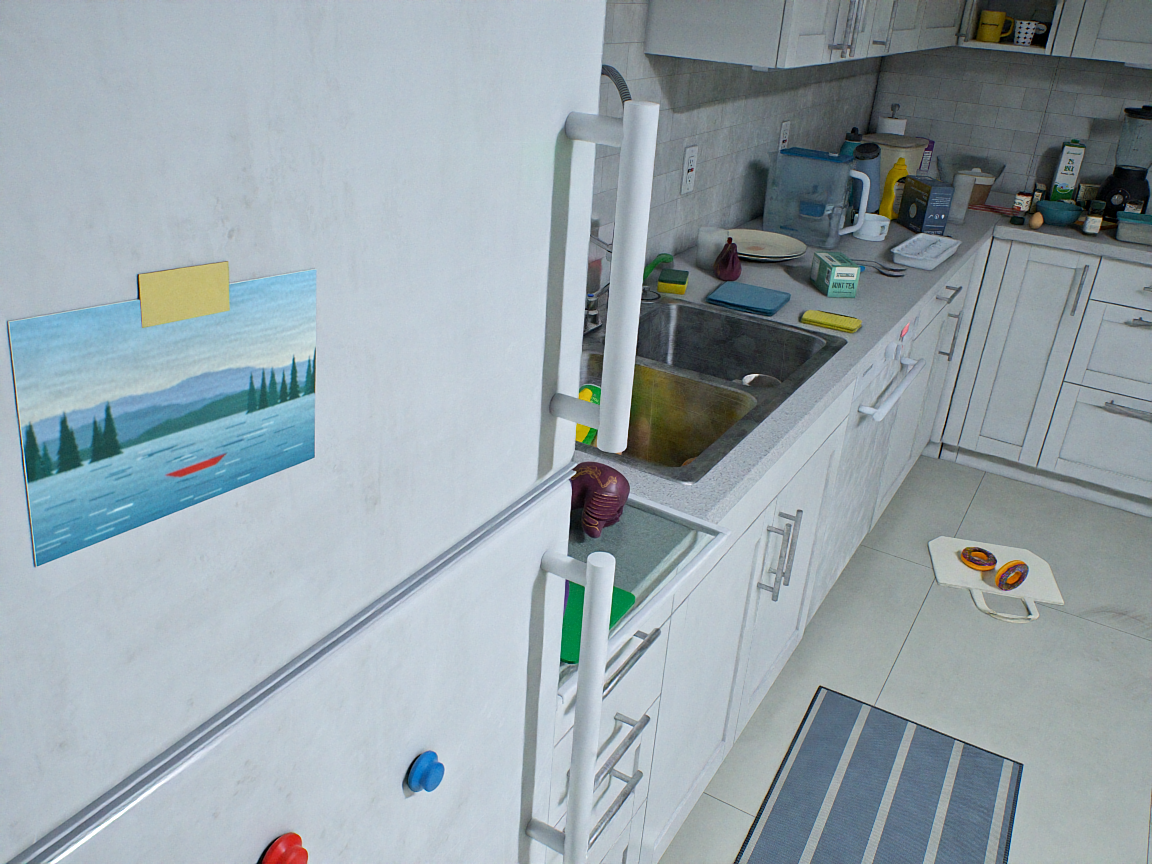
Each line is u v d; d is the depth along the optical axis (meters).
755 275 2.429
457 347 0.587
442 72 0.505
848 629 2.637
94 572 0.403
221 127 0.397
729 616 1.766
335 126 0.451
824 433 1.991
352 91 0.454
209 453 0.438
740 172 2.788
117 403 0.389
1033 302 3.220
